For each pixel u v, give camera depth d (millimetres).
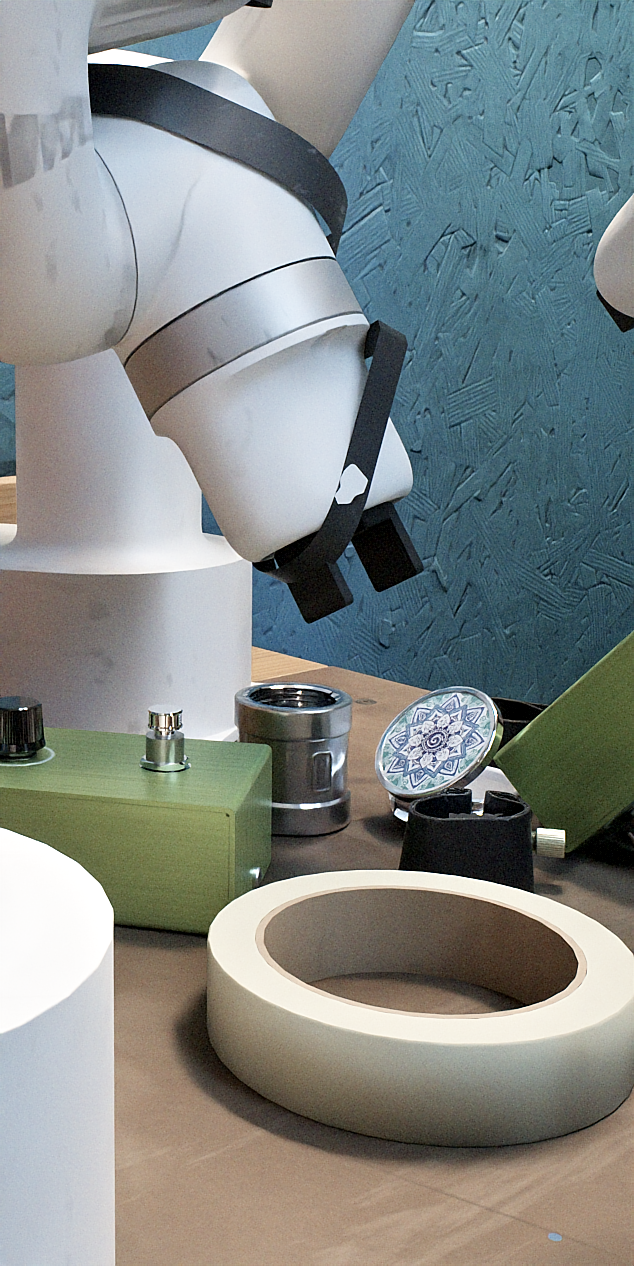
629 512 1143
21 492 662
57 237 459
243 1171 334
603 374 1108
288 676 760
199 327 480
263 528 479
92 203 460
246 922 405
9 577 632
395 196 972
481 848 470
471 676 1065
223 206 481
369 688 734
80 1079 254
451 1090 339
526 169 1037
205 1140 346
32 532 655
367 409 487
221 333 477
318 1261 302
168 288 483
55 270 465
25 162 448
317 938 423
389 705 704
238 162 487
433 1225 313
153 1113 358
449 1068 339
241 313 476
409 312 991
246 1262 302
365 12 679
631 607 1158
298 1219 316
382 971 430
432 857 471
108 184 470
